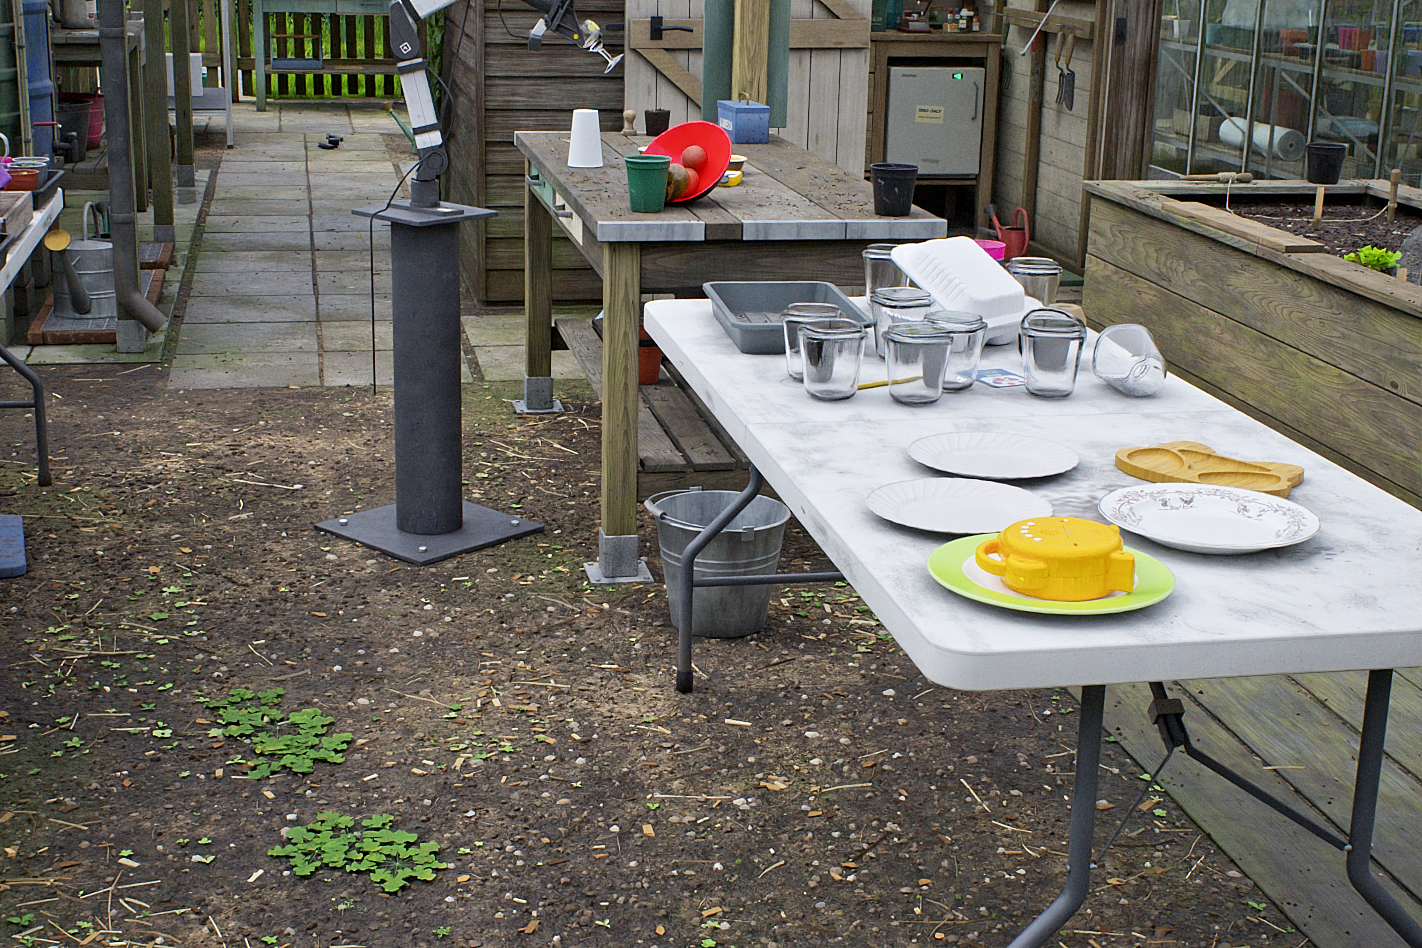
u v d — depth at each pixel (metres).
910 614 2.132
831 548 2.435
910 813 3.377
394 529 4.757
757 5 5.856
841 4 7.228
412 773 3.479
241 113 13.427
